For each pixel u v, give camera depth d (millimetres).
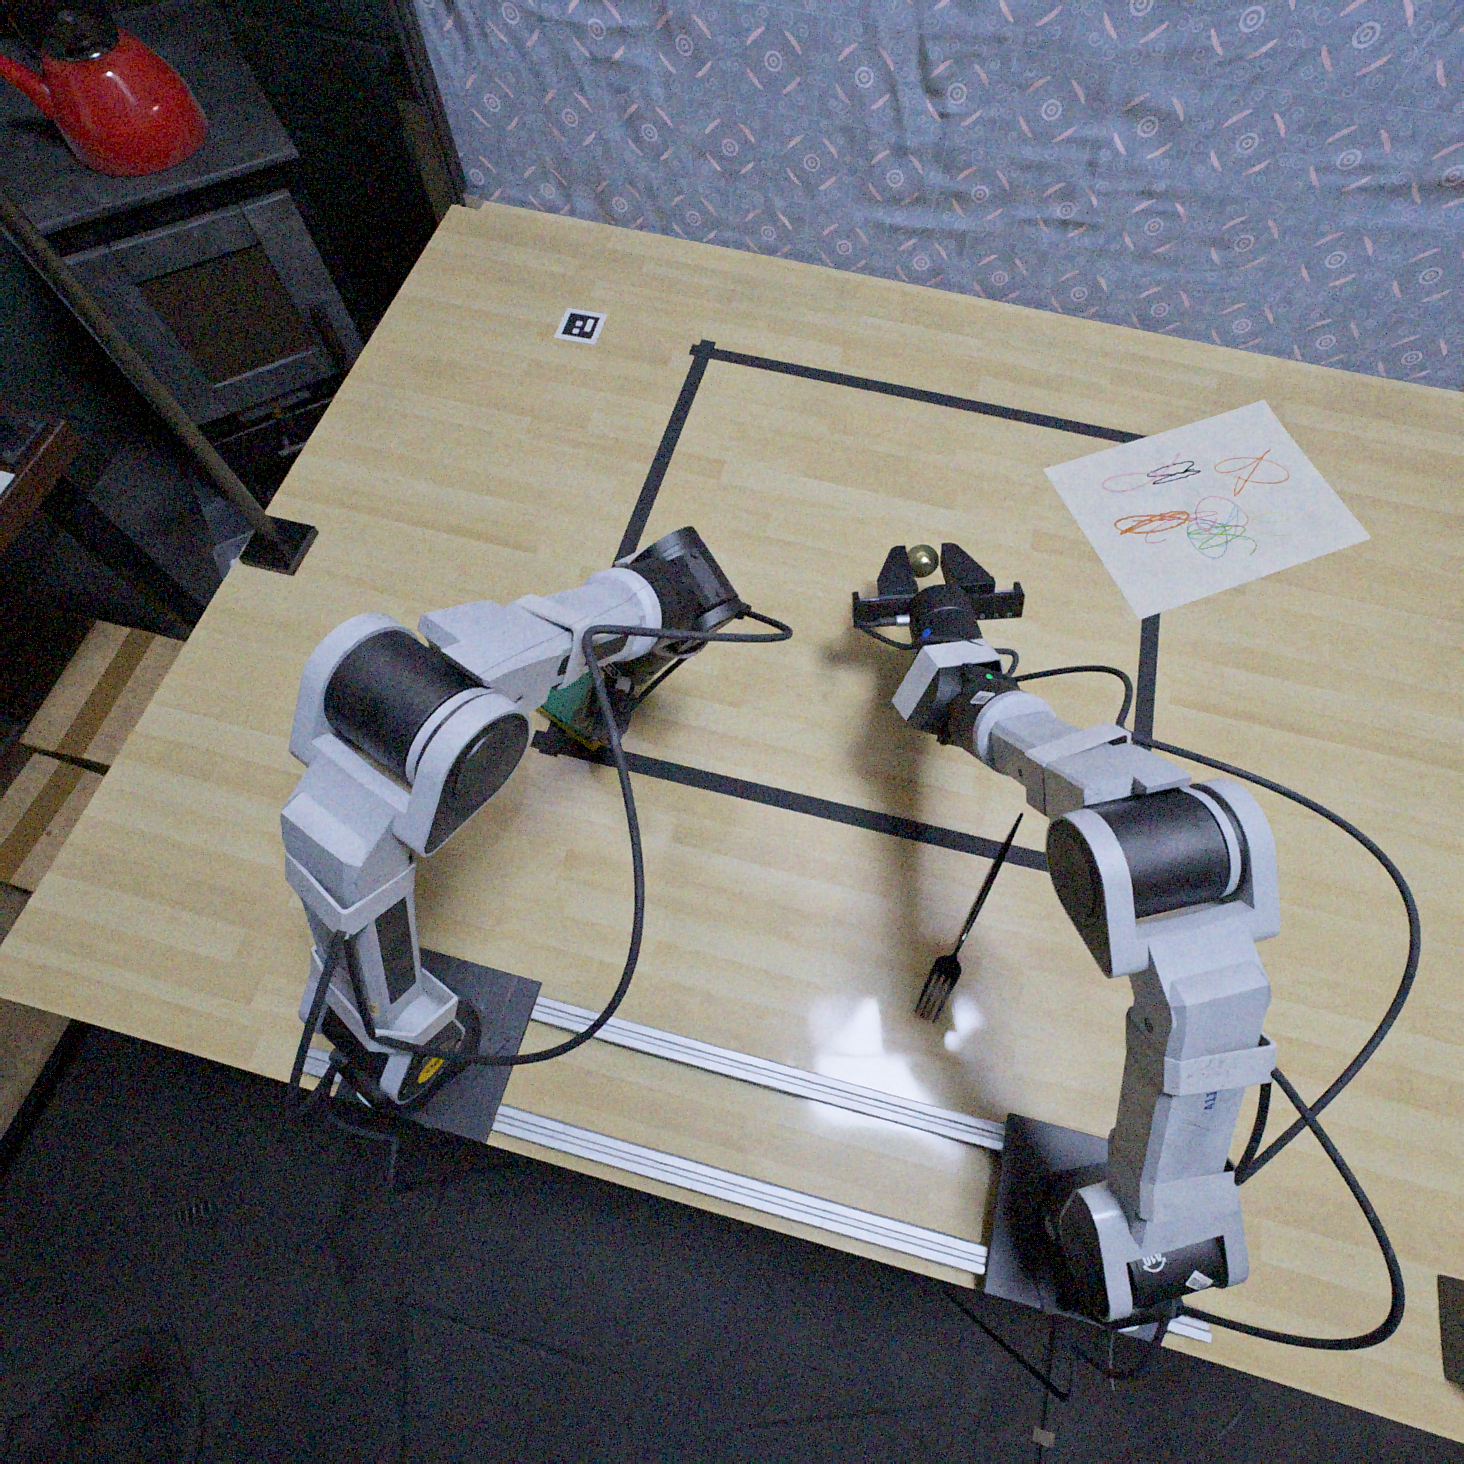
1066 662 886
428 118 1046
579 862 796
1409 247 913
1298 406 1028
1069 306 1070
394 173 1861
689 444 991
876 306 1083
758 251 1114
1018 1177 674
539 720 852
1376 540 952
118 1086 1460
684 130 998
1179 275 999
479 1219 1390
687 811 817
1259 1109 445
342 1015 542
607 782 827
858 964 763
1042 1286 641
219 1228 1380
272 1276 1355
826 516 953
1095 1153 681
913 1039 739
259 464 1779
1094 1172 672
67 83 1236
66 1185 1401
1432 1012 753
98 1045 1485
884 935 774
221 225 1386
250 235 1418
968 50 855
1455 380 1028
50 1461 1264
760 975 759
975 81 877
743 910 781
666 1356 1320
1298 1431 1296
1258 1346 654
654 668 691
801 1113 715
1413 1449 1292
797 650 887
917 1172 698
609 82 972
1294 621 909
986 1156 703
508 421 1001
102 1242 1371
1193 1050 420
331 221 2024
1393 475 988
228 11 1650
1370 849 492
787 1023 743
